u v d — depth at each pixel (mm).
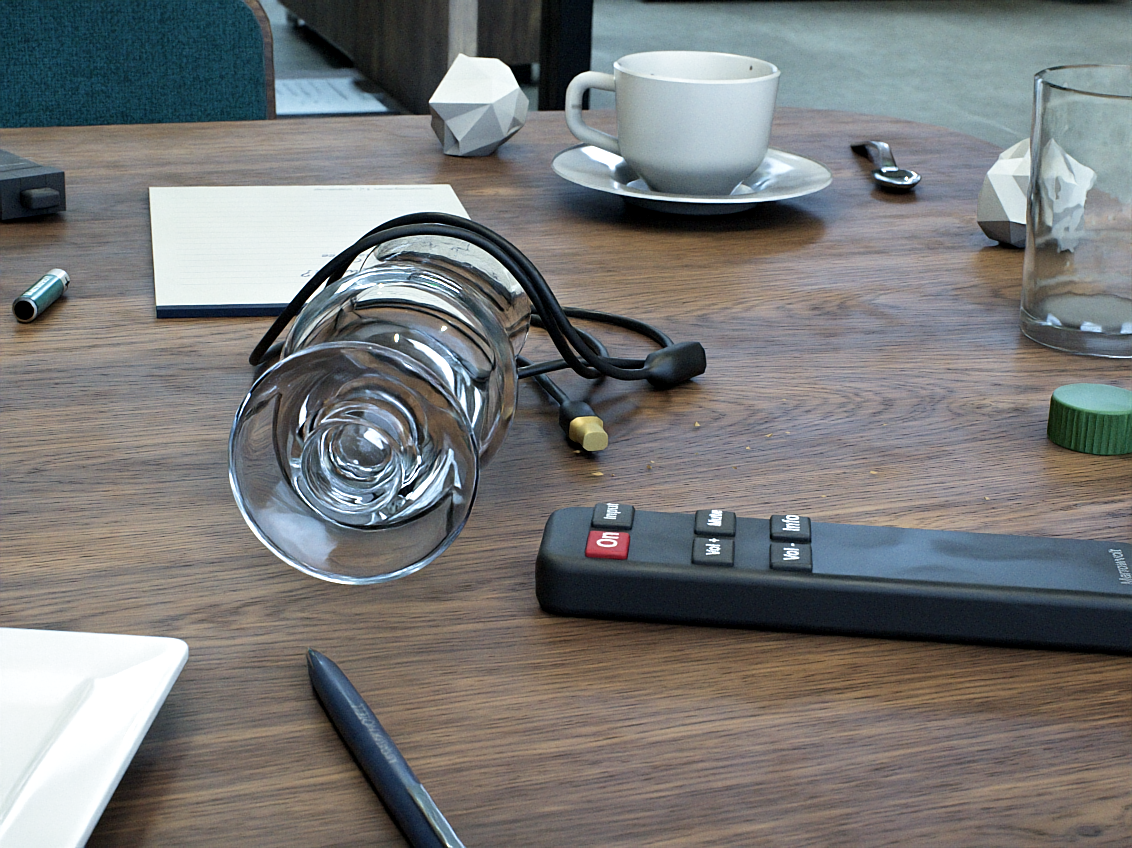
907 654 606
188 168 1126
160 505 689
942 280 975
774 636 614
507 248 767
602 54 5764
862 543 633
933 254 1017
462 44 2578
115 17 1309
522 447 751
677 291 942
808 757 547
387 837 503
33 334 851
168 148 1168
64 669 543
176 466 722
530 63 5253
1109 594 606
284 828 505
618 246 1010
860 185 1146
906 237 1046
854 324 905
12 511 680
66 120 1309
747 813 519
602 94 5241
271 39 1351
